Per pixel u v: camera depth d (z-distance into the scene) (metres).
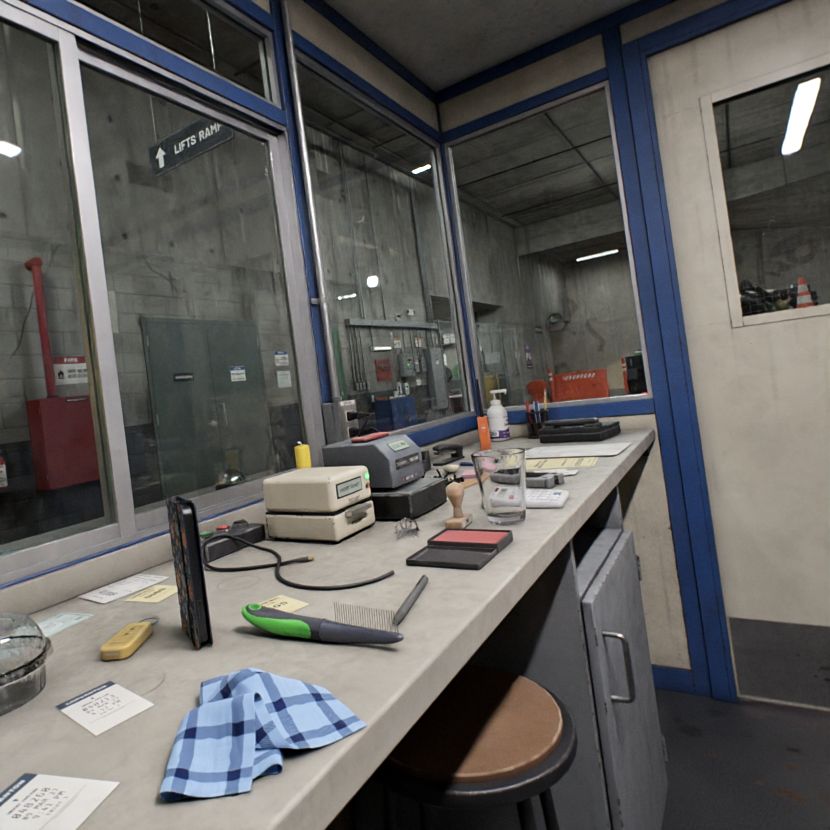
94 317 0.983
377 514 1.116
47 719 0.515
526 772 0.804
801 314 1.722
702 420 1.886
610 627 1.133
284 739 0.415
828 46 1.656
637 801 1.145
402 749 0.871
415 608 0.660
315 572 0.844
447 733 0.896
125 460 0.999
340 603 0.707
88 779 0.419
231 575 0.884
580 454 1.573
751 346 1.800
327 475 1.013
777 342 1.762
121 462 0.992
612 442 1.751
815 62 1.671
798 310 1.726
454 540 0.866
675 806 1.471
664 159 1.904
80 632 0.723
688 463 1.894
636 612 1.360
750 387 1.807
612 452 1.537
